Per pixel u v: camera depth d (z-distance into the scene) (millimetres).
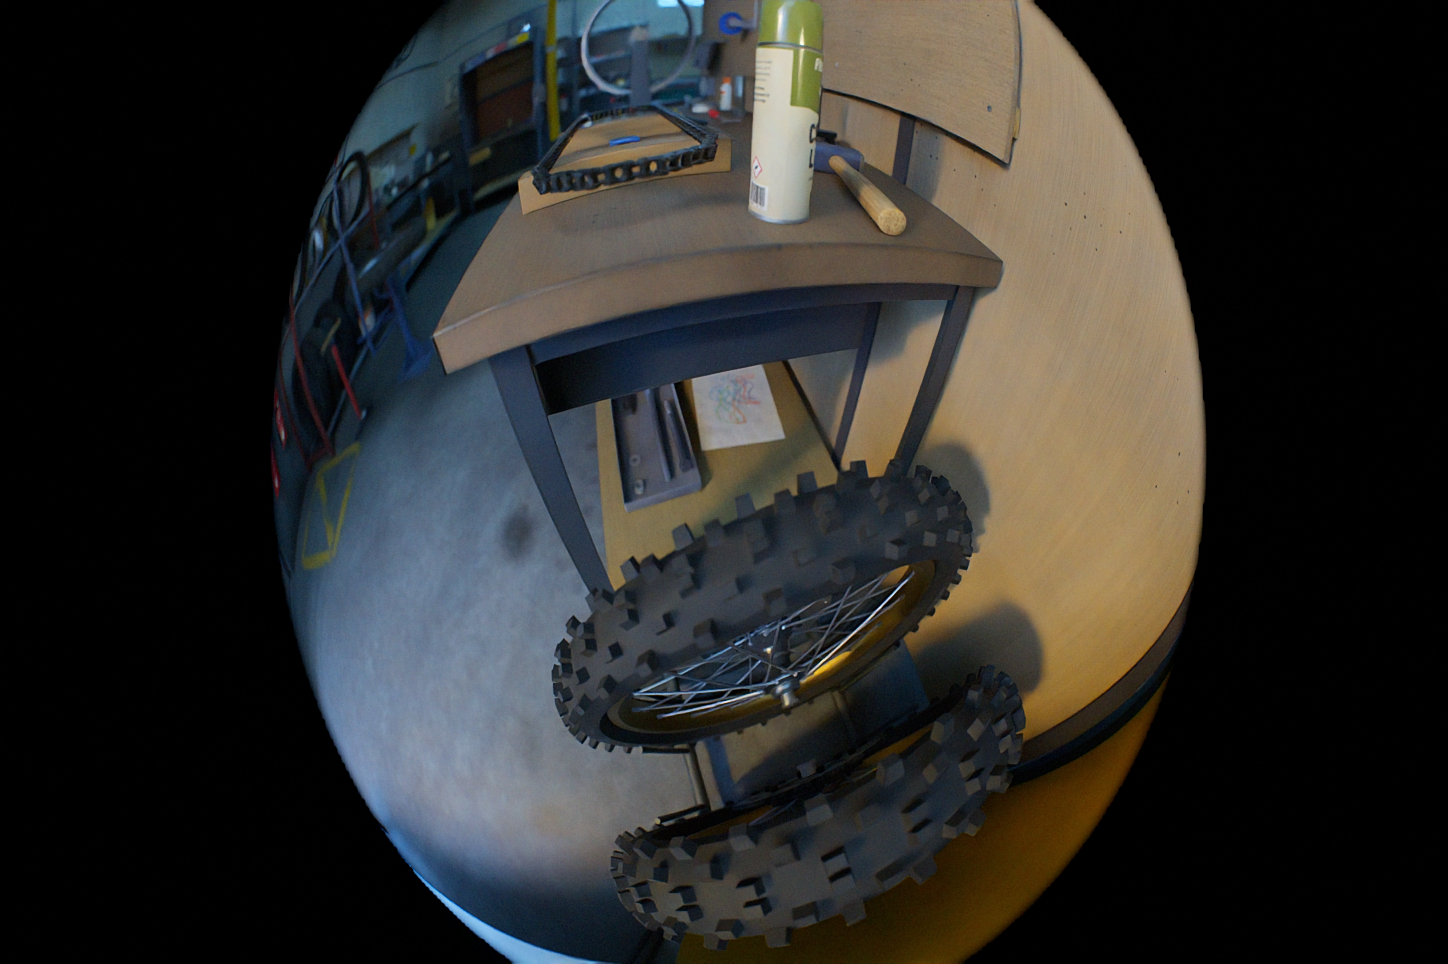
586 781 690
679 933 185
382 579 865
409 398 1436
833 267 336
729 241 304
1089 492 317
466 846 448
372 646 699
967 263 377
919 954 122
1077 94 138
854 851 194
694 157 306
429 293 2177
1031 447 424
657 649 297
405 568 920
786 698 521
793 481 972
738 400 1134
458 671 777
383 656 701
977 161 390
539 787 650
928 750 251
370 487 1086
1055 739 327
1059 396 358
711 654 599
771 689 529
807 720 825
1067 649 344
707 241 303
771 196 323
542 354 327
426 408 1393
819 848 204
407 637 780
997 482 504
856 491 335
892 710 828
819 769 418
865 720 818
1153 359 175
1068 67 118
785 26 211
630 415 1077
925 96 400
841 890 166
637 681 313
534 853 527
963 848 324
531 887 452
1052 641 379
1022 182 323
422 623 827
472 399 1431
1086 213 231
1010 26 166
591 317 291
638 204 370
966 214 452
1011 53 201
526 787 640
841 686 809
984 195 403
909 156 531
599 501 1173
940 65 339
